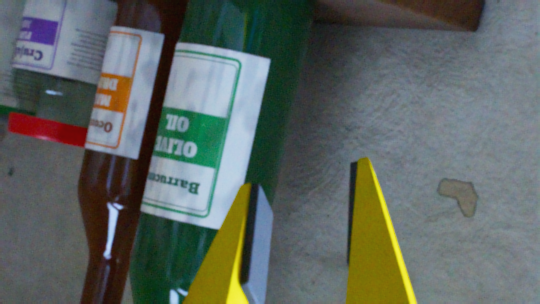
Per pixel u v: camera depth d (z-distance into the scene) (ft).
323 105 3.197
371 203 0.988
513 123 2.732
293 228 3.202
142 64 3.081
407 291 0.900
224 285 0.963
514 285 2.657
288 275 3.186
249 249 1.004
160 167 2.816
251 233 1.017
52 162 4.131
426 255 2.853
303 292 3.135
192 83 2.792
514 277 2.660
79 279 3.894
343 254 3.052
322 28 3.250
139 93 3.080
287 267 3.194
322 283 3.089
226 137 2.768
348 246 0.972
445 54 2.915
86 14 3.339
